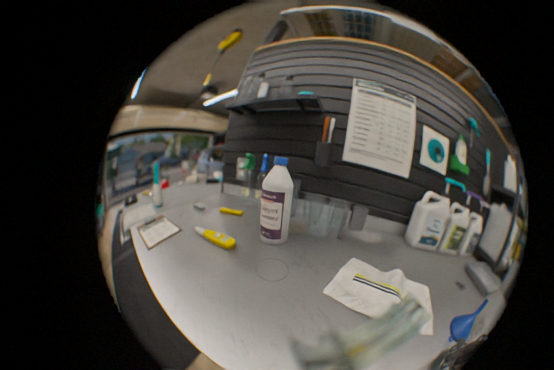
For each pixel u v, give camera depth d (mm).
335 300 224
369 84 401
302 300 215
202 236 312
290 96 400
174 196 564
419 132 420
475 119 214
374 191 559
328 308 204
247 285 219
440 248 425
